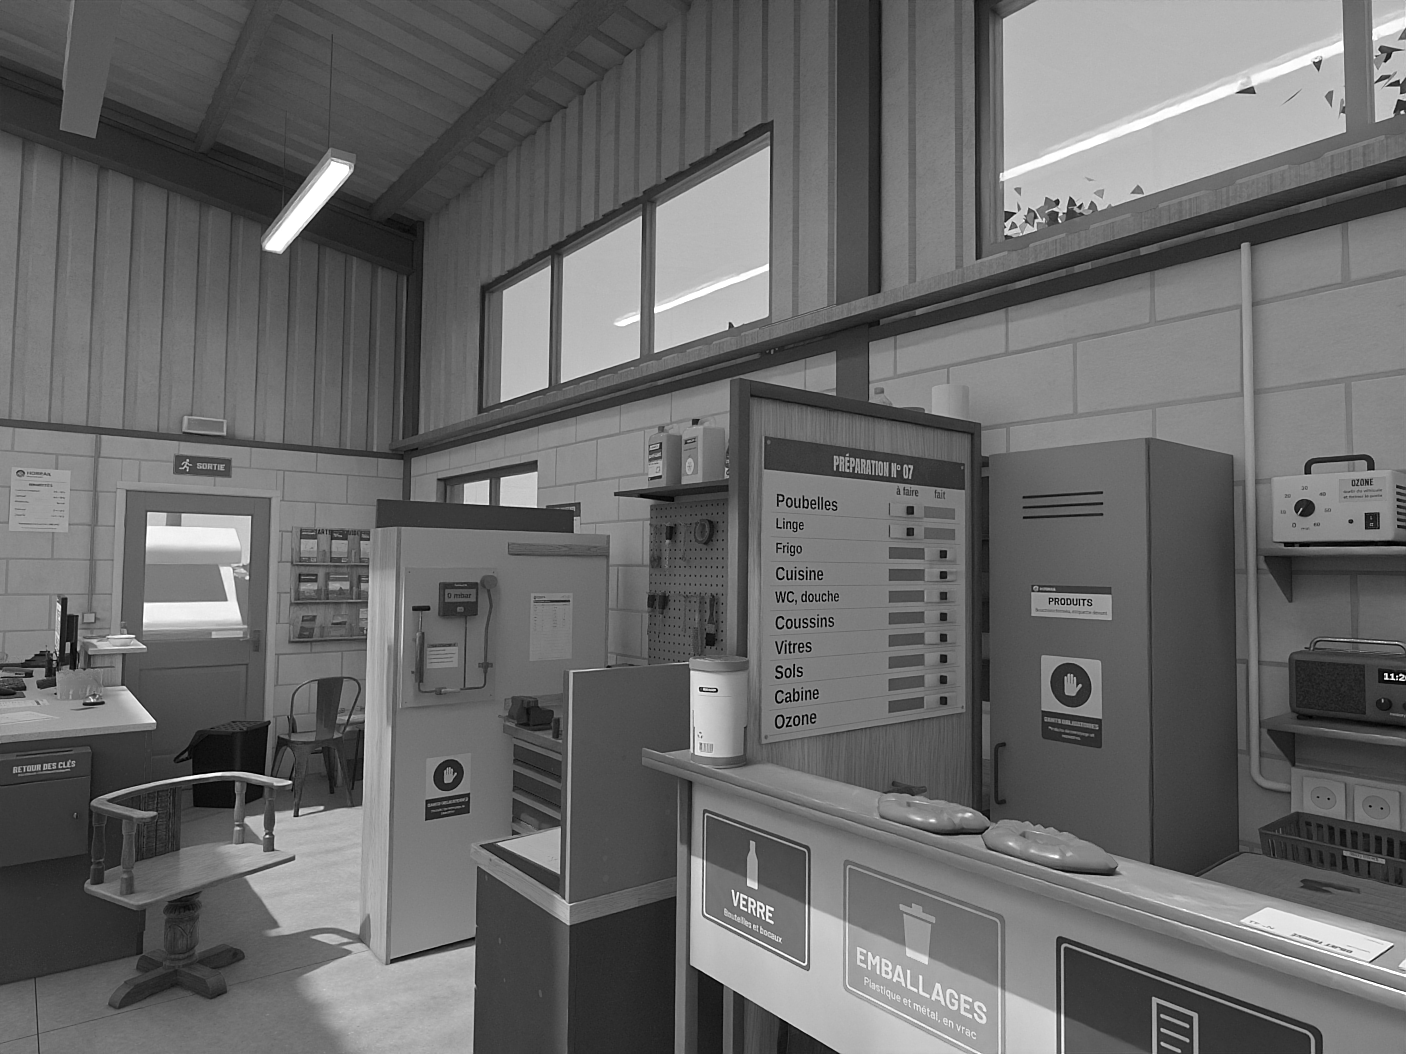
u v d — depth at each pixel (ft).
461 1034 9.608
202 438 20.108
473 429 19.145
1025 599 7.052
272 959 11.365
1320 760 6.746
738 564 5.673
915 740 6.784
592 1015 5.796
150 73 17.951
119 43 16.974
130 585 19.176
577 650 13.123
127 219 19.463
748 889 4.771
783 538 5.935
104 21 7.857
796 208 11.892
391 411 23.006
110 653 14.780
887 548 6.601
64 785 10.637
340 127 18.982
